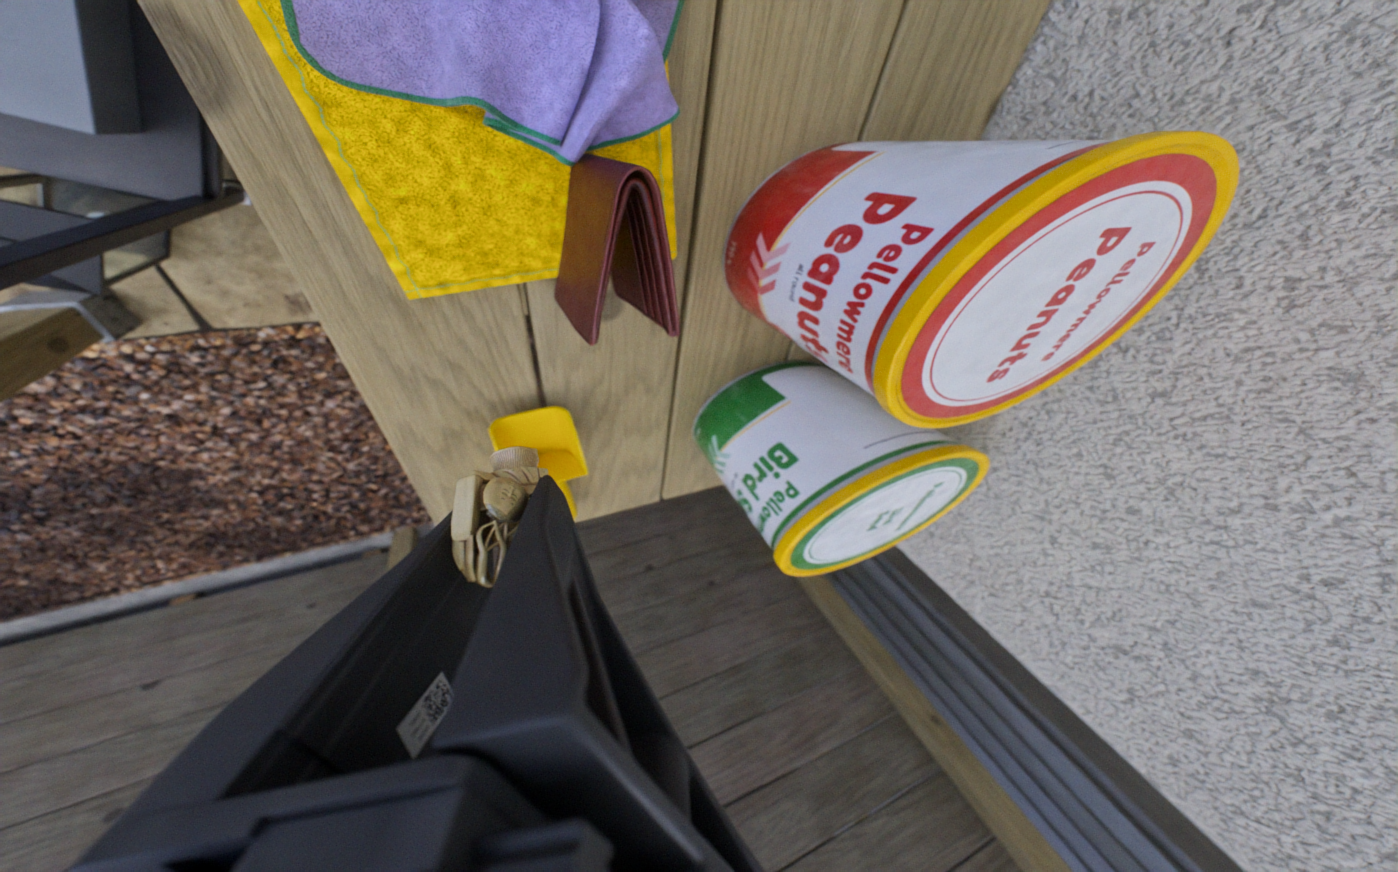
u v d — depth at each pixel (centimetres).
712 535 171.4
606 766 6.0
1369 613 22.3
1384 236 19.8
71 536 117.0
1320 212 21.1
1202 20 23.0
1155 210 18.4
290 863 5.1
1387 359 20.4
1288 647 25.1
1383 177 19.5
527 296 28.9
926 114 29.8
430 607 10.3
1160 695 31.2
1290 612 24.8
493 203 23.6
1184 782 31.0
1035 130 30.6
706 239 30.3
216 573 144.7
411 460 34.3
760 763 109.2
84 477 107.5
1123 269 20.9
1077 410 32.0
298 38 17.0
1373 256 20.1
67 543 117.9
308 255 22.5
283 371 107.6
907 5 24.9
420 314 26.7
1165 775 32.0
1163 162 16.4
